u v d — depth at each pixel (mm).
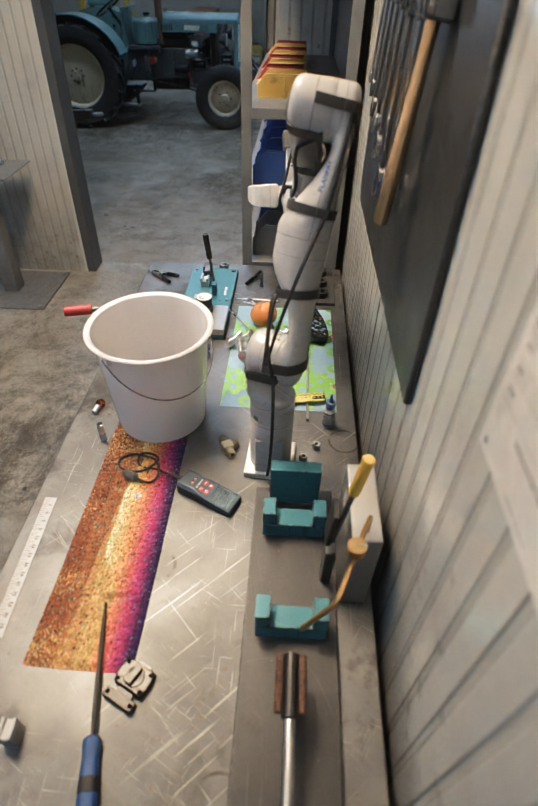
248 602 894
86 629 867
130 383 1059
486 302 519
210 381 1374
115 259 3775
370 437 1160
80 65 6127
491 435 477
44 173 3177
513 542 429
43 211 3347
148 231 4157
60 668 817
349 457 1183
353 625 887
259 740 733
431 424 691
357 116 746
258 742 731
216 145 6041
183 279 1787
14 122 2978
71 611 890
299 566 949
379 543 787
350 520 817
